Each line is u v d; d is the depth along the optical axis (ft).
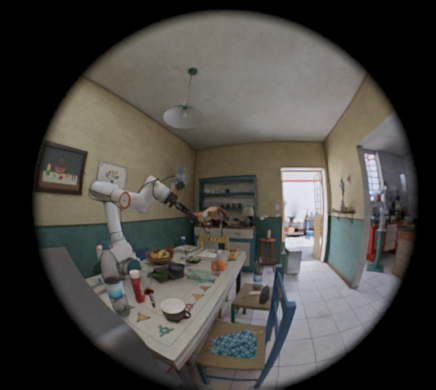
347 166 5.251
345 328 1.894
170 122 3.426
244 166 9.678
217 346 1.575
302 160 8.474
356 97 2.763
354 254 4.407
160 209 7.089
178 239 8.592
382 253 5.621
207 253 4.445
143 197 2.020
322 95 3.742
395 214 4.739
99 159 3.496
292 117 5.966
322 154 8.005
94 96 2.403
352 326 1.789
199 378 1.247
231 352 1.428
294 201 18.193
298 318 3.327
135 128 4.983
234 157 9.915
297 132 7.426
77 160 2.560
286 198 18.551
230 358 1.281
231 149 10.004
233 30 1.621
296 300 4.468
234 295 5.464
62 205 2.126
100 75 1.919
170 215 7.927
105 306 0.240
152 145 6.264
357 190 4.526
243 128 7.653
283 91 4.194
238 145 9.857
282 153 8.905
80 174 2.759
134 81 3.070
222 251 4.697
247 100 5.099
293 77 3.277
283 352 1.976
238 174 9.786
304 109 5.079
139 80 3.117
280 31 1.397
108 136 3.692
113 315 0.219
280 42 1.841
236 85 4.174
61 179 2.028
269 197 9.108
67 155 2.121
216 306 1.870
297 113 5.531
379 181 6.548
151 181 1.979
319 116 5.290
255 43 2.075
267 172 9.194
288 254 7.182
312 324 2.791
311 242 13.574
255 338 1.756
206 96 4.830
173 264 2.842
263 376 0.930
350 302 3.015
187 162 9.756
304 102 4.574
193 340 1.076
